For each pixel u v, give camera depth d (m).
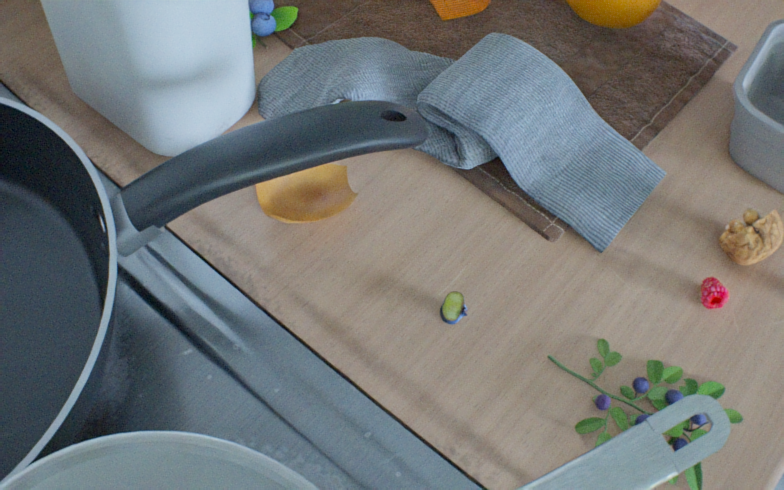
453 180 0.465
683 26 0.544
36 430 0.347
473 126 0.443
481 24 0.533
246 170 0.360
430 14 0.536
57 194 0.405
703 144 0.490
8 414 0.350
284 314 0.414
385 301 0.421
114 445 0.277
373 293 0.423
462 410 0.390
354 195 0.445
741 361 0.409
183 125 0.442
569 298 0.426
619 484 0.293
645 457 0.297
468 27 0.531
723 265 0.441
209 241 0.436
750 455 0.380
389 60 0.481
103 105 0.463
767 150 0.447
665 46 0.531
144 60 0.397
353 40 0.500
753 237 0.412
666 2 0.558
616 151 0.466
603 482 0.293
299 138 0.370
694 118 0.502
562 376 0.401
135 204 0.357
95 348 0.316
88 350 0.370
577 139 0.463
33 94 0.491
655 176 0.462
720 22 0.557
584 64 0.517
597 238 0.439
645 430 0.303
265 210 0.433
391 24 0.529
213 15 0.404
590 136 0.466
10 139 0.401
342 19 0.530
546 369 0.403
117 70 0.415
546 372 0.402
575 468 0.297
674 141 0.490
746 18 0.562
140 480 0.306
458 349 0.407
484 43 0.475
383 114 0.395
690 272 0.438
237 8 0.417
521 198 0.455
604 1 0.497
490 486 0.369
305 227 0.444
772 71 0.499
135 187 0.361
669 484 0.371
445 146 0.462
